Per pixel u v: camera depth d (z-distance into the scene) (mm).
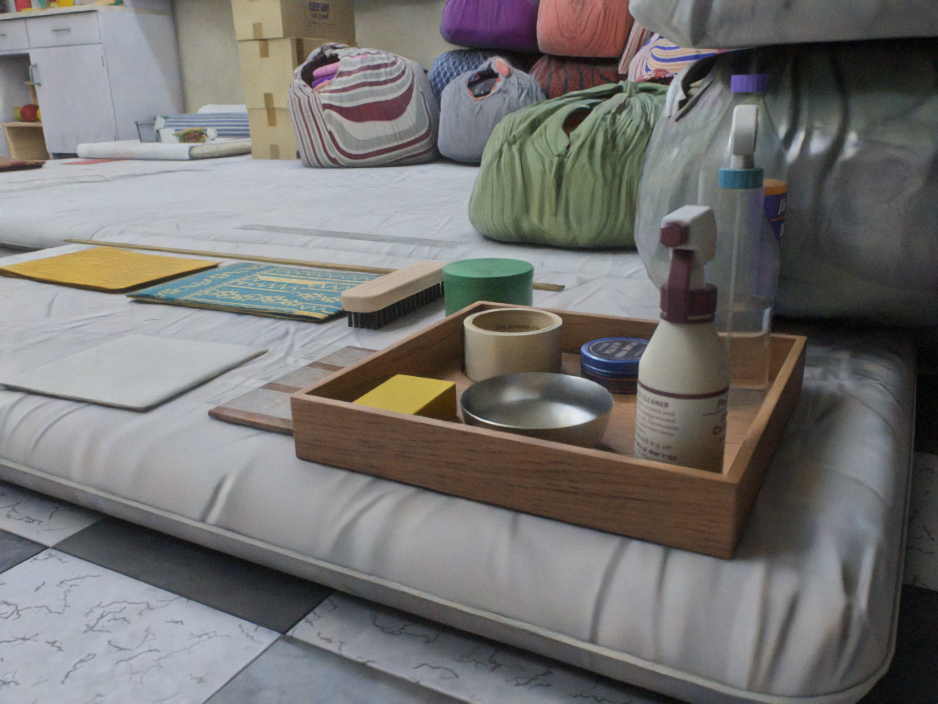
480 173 1426
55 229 1817
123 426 685
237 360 824
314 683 506
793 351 659
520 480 517
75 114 4220
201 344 880
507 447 514
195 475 618
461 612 511
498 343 707
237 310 1009
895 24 711
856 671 427
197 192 2273
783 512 515
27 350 895
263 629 559
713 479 454
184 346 875
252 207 1953
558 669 513
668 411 479
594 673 508
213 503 602
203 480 613
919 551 629
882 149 736
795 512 515
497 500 530
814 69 797
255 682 508
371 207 1903
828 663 422
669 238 428
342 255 1356
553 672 510
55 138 4349
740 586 445
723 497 454
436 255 1377
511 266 903
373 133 2803
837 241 761
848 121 762
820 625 427
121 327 974
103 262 1314
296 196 2137
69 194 2315
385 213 1795
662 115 960
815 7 706
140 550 660
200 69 4364
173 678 514
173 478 624
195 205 2027
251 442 642
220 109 4134
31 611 585
